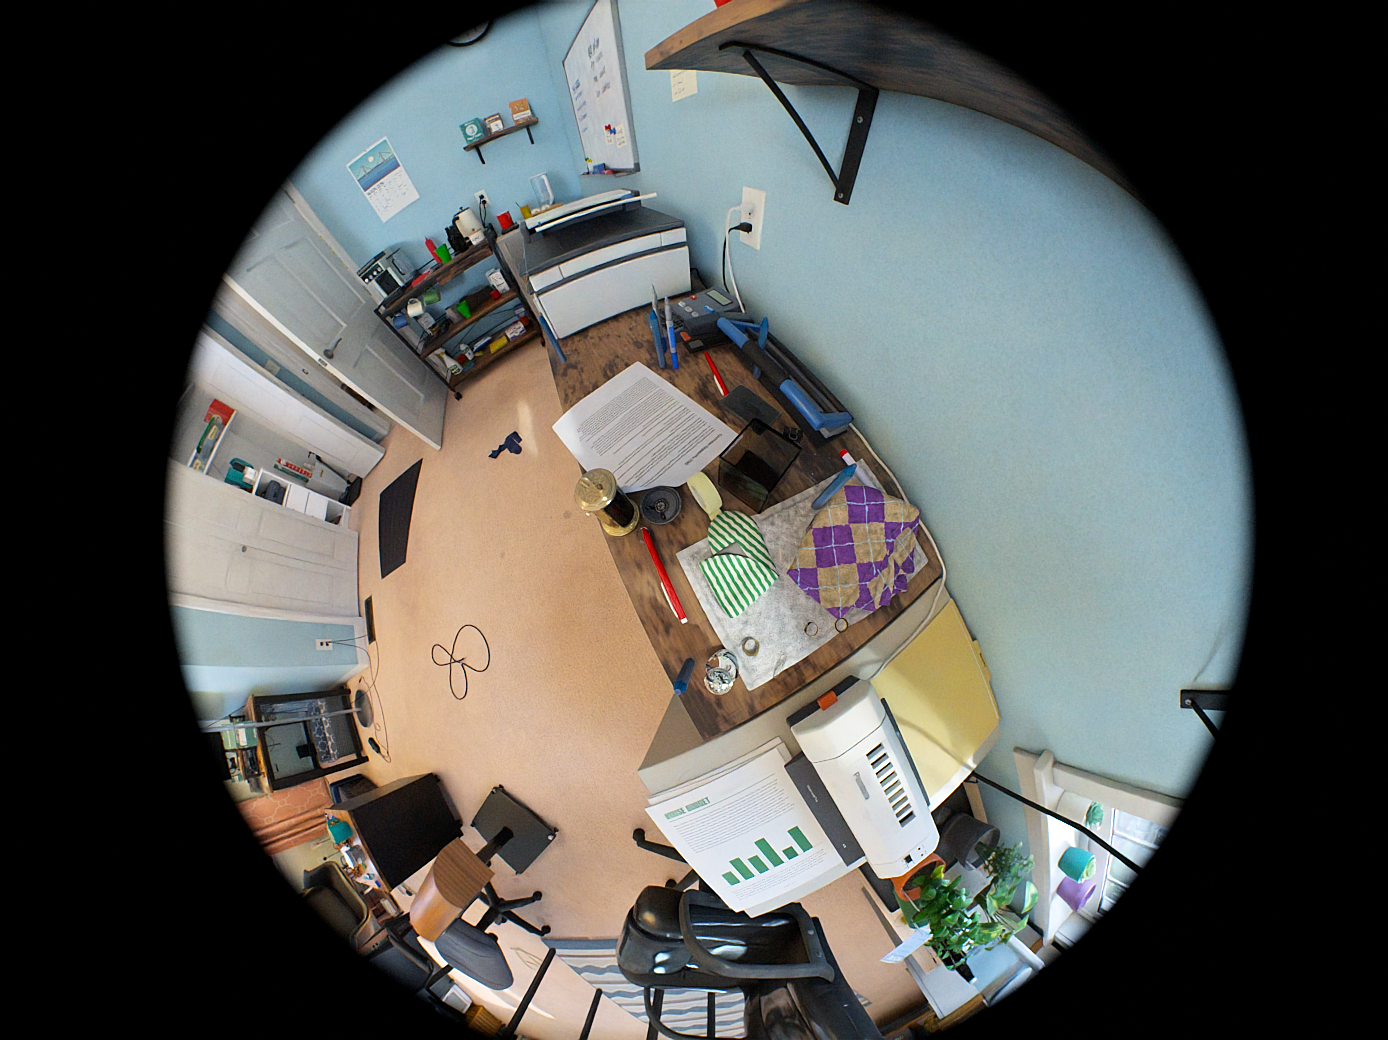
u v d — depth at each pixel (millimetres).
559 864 641
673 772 283
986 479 238
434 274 700
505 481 1221
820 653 312
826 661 308
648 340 481
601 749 862
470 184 520
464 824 648
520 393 1414
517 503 1181
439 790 653
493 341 1445
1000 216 71
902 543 326
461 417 1393
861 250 220
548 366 1478
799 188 211
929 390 262
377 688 835
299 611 510
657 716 912
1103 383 71
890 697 303
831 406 388
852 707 244
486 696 902
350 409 1006
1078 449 116
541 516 1158
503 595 1047
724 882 214
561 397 440
